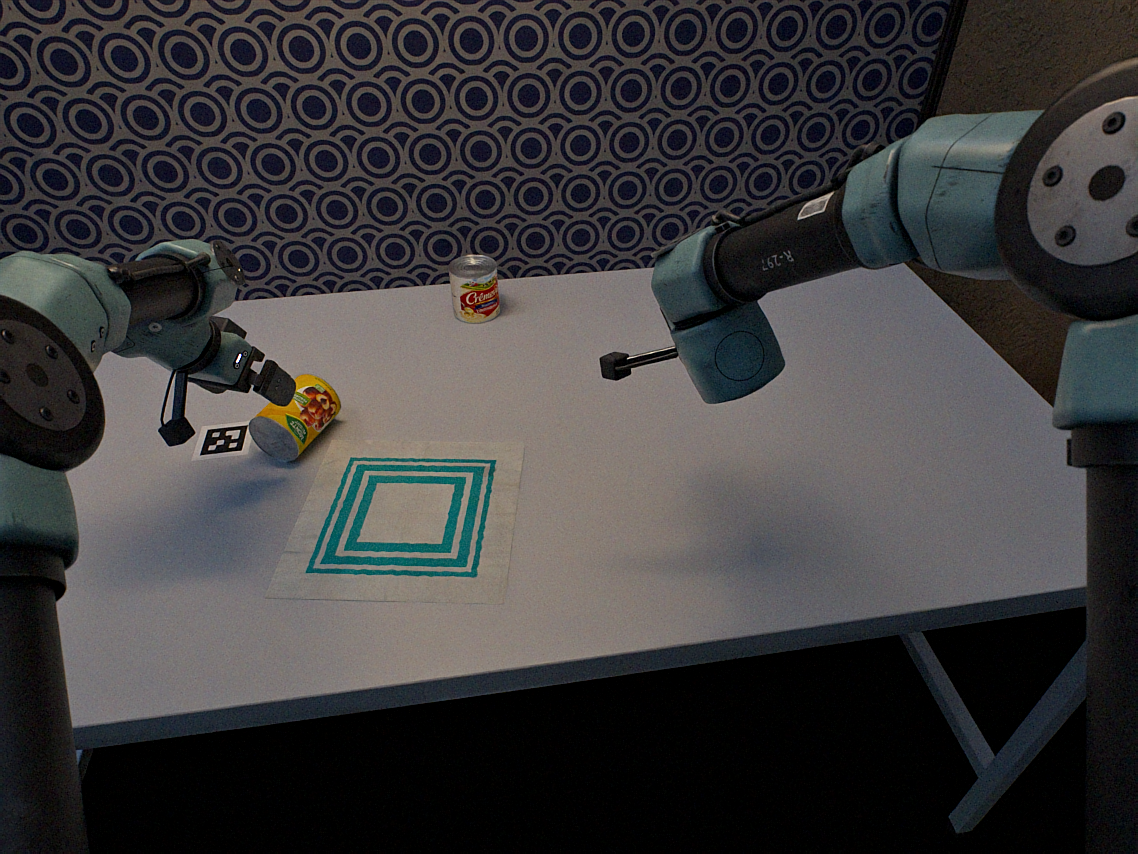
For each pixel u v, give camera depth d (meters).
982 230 0.363
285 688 0.739
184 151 1.147
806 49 1.194
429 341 1.219
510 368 1.160
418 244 1.308
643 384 1.127
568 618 0.803
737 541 0.886
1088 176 0.305
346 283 1.334
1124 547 0.300
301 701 0.736
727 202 1.348
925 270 1.662
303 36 1.072
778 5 1.145
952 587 0.832
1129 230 0.288
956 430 1.041
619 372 0.753
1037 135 0.327
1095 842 0.307
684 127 1.247
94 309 0.497
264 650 0.773
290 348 1.206
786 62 1.203
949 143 0.382
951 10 1.181
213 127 1.132
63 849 0.325
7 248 1.198
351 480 0.967
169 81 1.081
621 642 0.780
